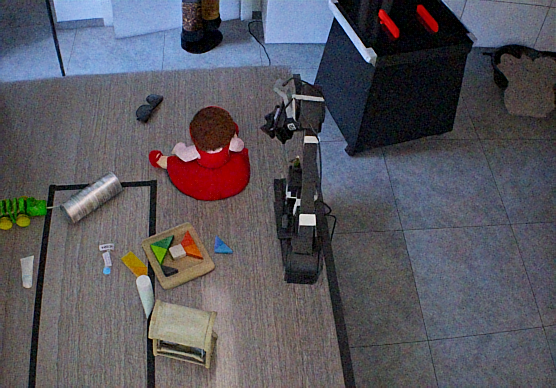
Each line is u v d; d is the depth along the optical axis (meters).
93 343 1.680
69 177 2.024
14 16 3.922
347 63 3.072
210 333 1.566
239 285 1.828
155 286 1.805
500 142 3.463
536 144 3.480
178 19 3.816
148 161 2.086
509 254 3.000
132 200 1.985
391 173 3.261
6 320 1.693
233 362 1.682
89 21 3.818
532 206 3.196
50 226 1.902
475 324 2.756
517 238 3.062
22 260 1.815
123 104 2.242
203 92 2.302
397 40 2.835
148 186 2.023
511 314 2.795
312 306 1.802
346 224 3.046
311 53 3.803
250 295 1.811
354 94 3.072
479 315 2.785
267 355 1.701
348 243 2.980
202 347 1.574
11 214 1.859
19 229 1.886
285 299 1.811
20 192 1.973
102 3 3.710
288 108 1.653
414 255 2.963
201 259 1.849
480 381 2.586
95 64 3.637
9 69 3.586
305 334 1.747
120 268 1.832
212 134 1.793
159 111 2.230
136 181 2.032
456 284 2.879
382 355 2.642
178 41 3.801
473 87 3.732
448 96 3.147
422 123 3.238
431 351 2.665
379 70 2.834
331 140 3.371
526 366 2.635
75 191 1.991
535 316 2.794
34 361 1.627
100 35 3.809
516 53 3.775
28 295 1.750
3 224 1.851
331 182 3.197
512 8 3.544
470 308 2.805
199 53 3.732
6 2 4.027
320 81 3.423
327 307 1.803
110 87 2.293
